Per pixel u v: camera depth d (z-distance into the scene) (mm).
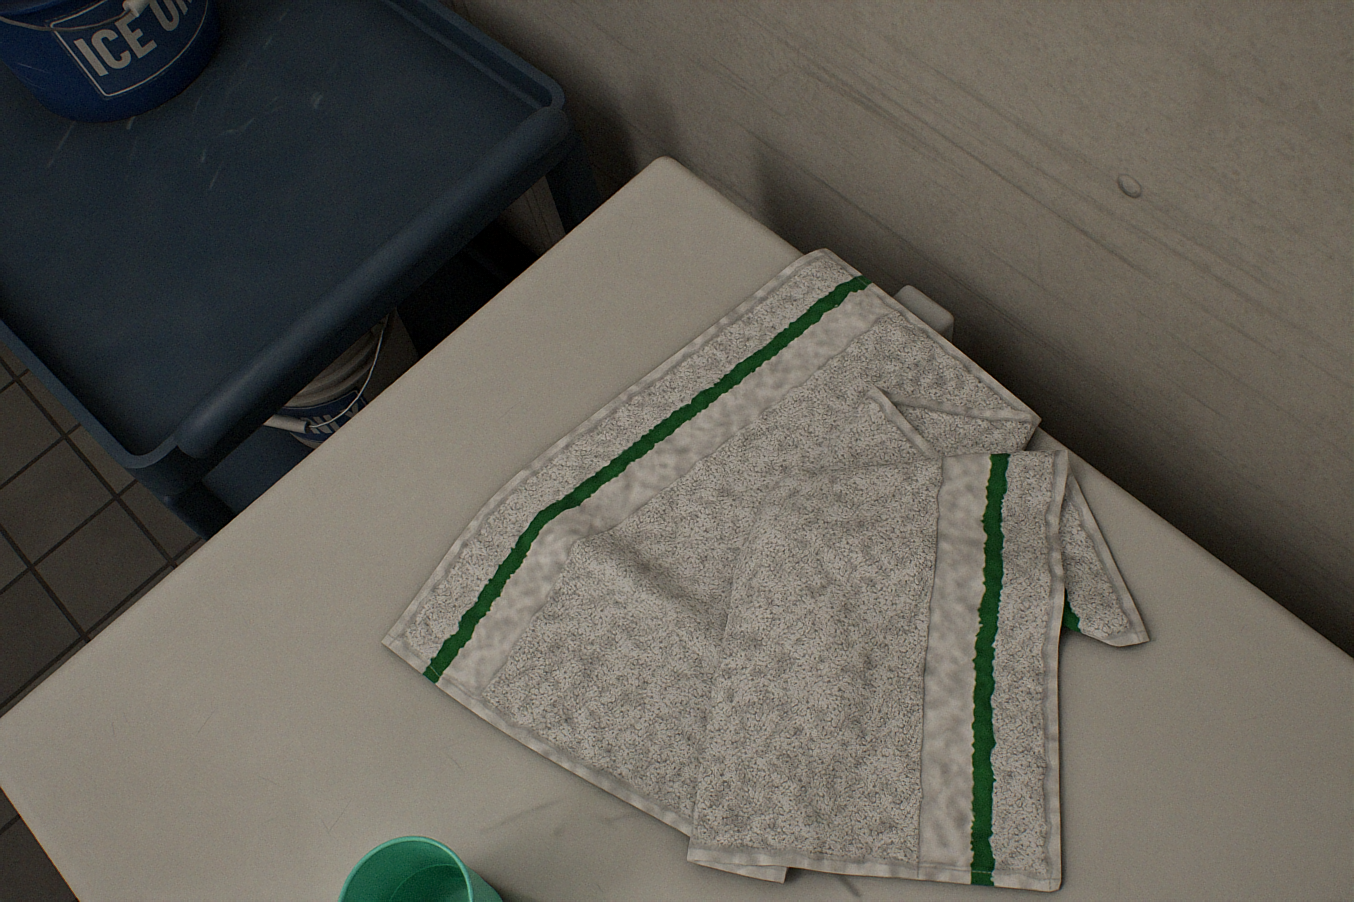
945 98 878
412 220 1071
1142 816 772
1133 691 806
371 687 867
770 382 932
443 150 1264
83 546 1950
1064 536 852
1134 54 717
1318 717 785
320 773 845
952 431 892
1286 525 930
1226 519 985
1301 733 782
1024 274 957
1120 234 839
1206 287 811
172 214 1269
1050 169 846
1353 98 628
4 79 1383
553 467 921
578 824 810
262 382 1023
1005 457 857
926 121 914
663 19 1100
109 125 1334
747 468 902
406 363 1765
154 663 895
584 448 925
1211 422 910
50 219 1285
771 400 925
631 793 809
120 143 1320
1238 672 803
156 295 1225
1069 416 1055
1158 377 920
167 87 1326
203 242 1248
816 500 846
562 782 823
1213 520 1000
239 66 1350
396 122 1288
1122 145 777
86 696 890
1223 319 821
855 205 1076
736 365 942
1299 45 630
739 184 1216
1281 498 911
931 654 823
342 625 891
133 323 1213
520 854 806
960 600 822
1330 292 733
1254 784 772
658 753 819
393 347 1715
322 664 879
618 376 955
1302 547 934
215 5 1378
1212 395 887
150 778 857
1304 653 804
